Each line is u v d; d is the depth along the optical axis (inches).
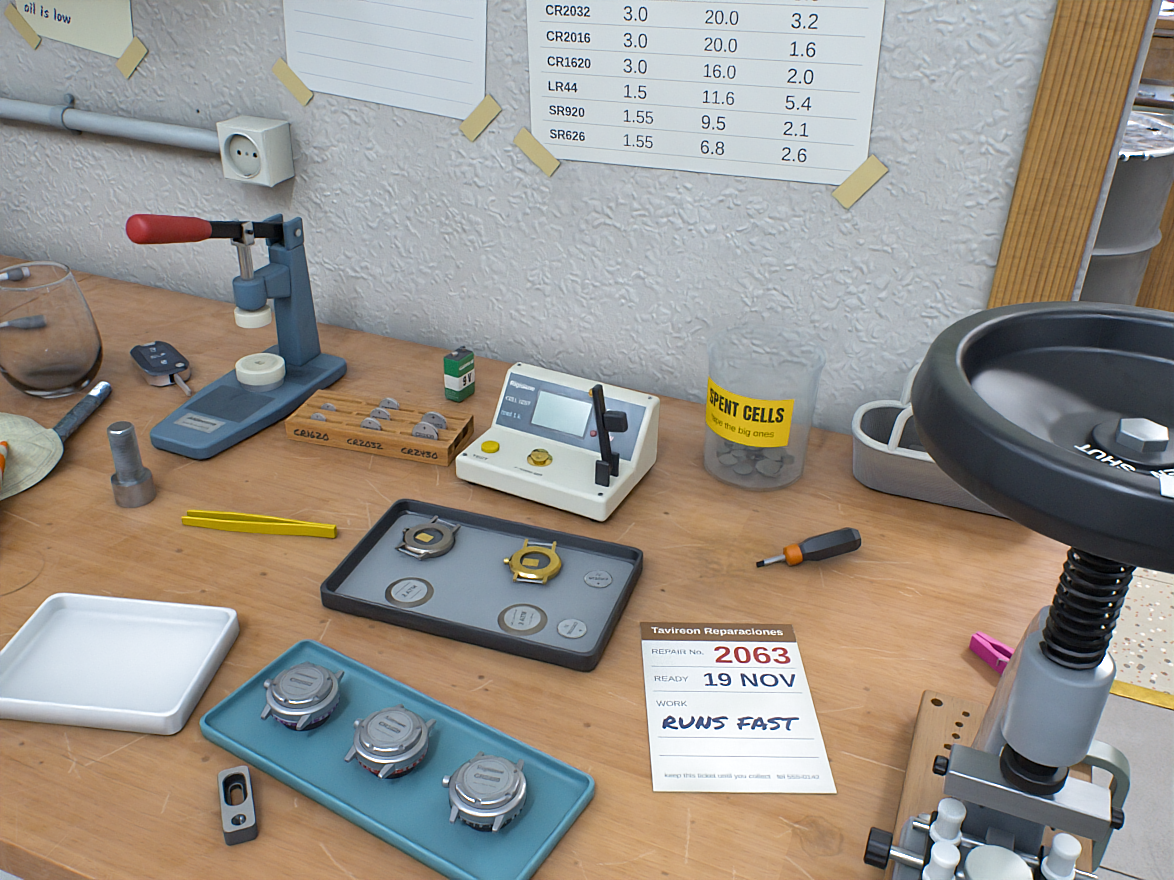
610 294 40.16
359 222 43.00
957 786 18.74
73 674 26.88
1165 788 69.60
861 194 34.89
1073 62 30.65
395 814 23.44
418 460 36.15
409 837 22.93
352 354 43.05
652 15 34.83
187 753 24.98
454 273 42.39
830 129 34.34
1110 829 24.84
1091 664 16.68
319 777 24.26
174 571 30.77
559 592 30.14
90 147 46.56
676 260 38.51
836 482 35.82
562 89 37.14
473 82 38.29
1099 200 32.37
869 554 32.39
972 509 34.31
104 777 24.31
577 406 35.25
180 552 31.55
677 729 25.98
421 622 28.54
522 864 22.43
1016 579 31.53
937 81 32.56
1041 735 17.24
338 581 30.18
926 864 19.97
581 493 32.95
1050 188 32.39
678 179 37.09
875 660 28.35
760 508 34.36
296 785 23.88
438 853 22.60
